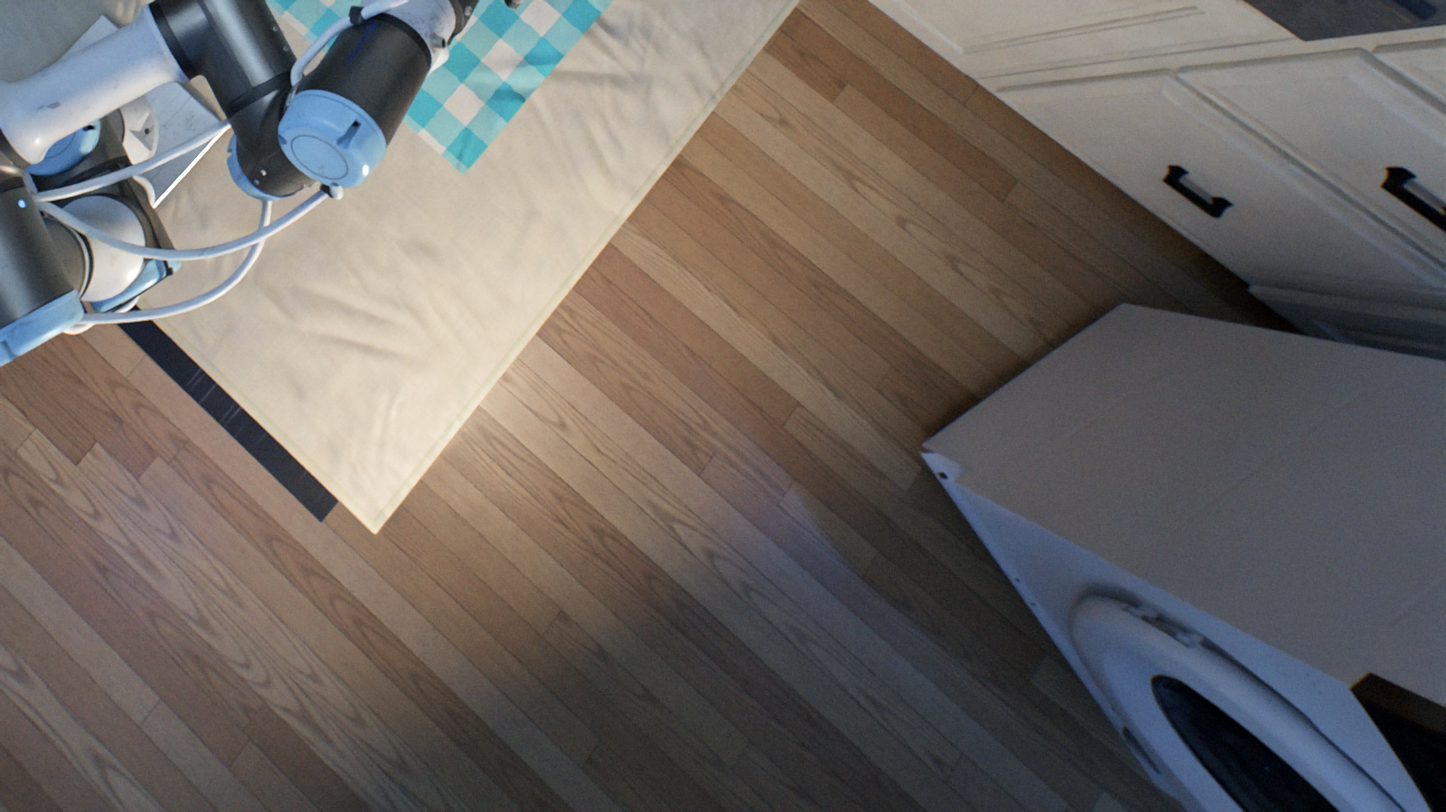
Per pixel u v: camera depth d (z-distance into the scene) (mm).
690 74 1017
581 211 984
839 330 1642
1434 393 1130
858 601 1552
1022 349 1639
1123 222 1688
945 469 1519
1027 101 1534
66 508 1566
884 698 1523
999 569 1566
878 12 1764
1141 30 1224
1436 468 1043
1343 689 905
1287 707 1012
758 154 1705
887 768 1503
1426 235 1183
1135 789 1504
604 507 1576
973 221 1684
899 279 1661
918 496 1587
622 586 1551
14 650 1521
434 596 1545
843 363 1630
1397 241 1232
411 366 950
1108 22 1264
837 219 1682
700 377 1622
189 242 973
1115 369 1464
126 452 1585
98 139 802
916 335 1642
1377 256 1271
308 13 1025
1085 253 1675
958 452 1486
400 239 976
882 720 1517
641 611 1544
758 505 1580
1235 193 1362
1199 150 1338
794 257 1667
